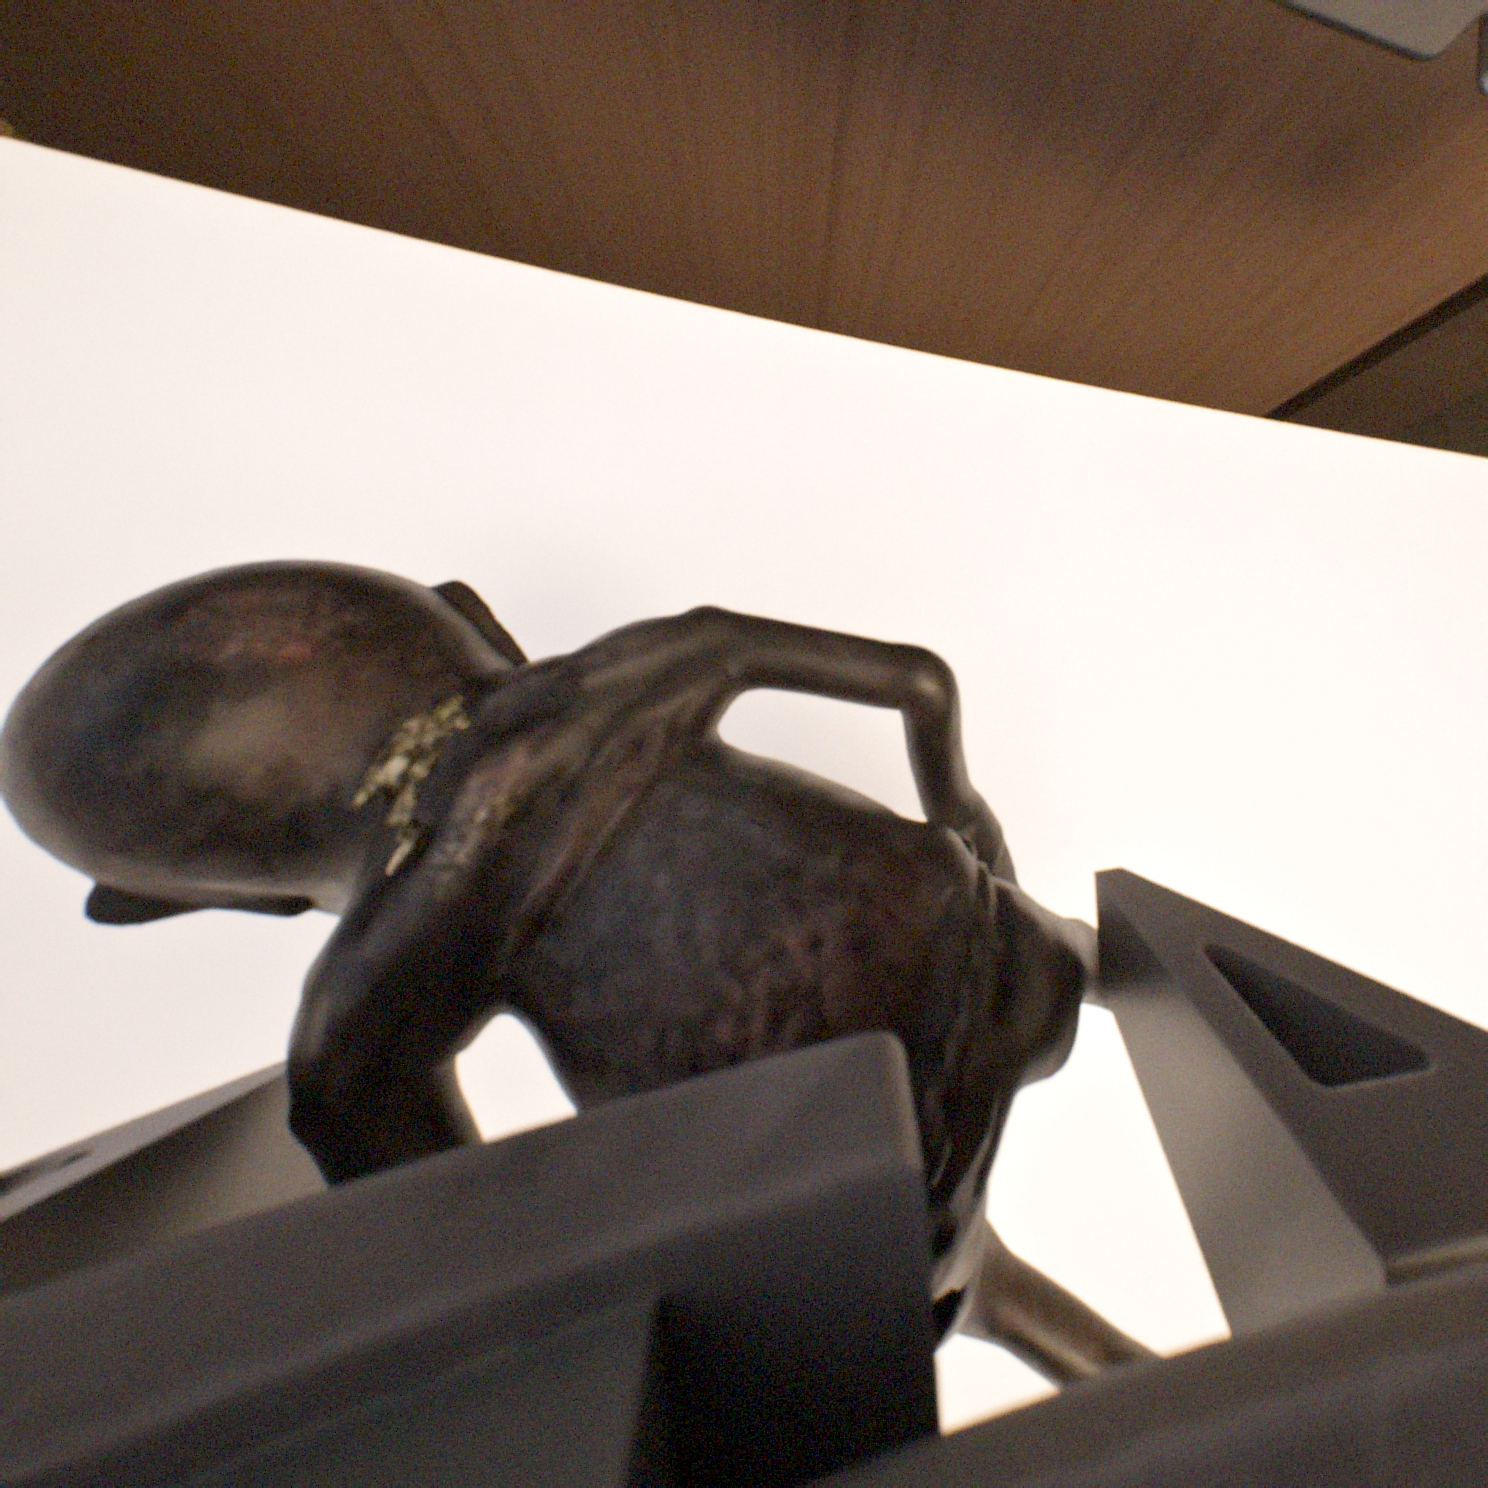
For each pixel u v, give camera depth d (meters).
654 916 0.068
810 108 0.334
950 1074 0.064
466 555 0.188
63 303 0.185
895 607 0.211
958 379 0.239
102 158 0.522
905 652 0.088
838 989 0.066
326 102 0.413
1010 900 0.079
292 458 0.186
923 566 0.217
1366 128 0.290
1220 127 0.300
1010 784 0.205
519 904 0.070
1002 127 0.320
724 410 0.216
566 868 0.070
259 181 0.499
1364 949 0.216
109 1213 0.057
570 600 0.191
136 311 0.188
